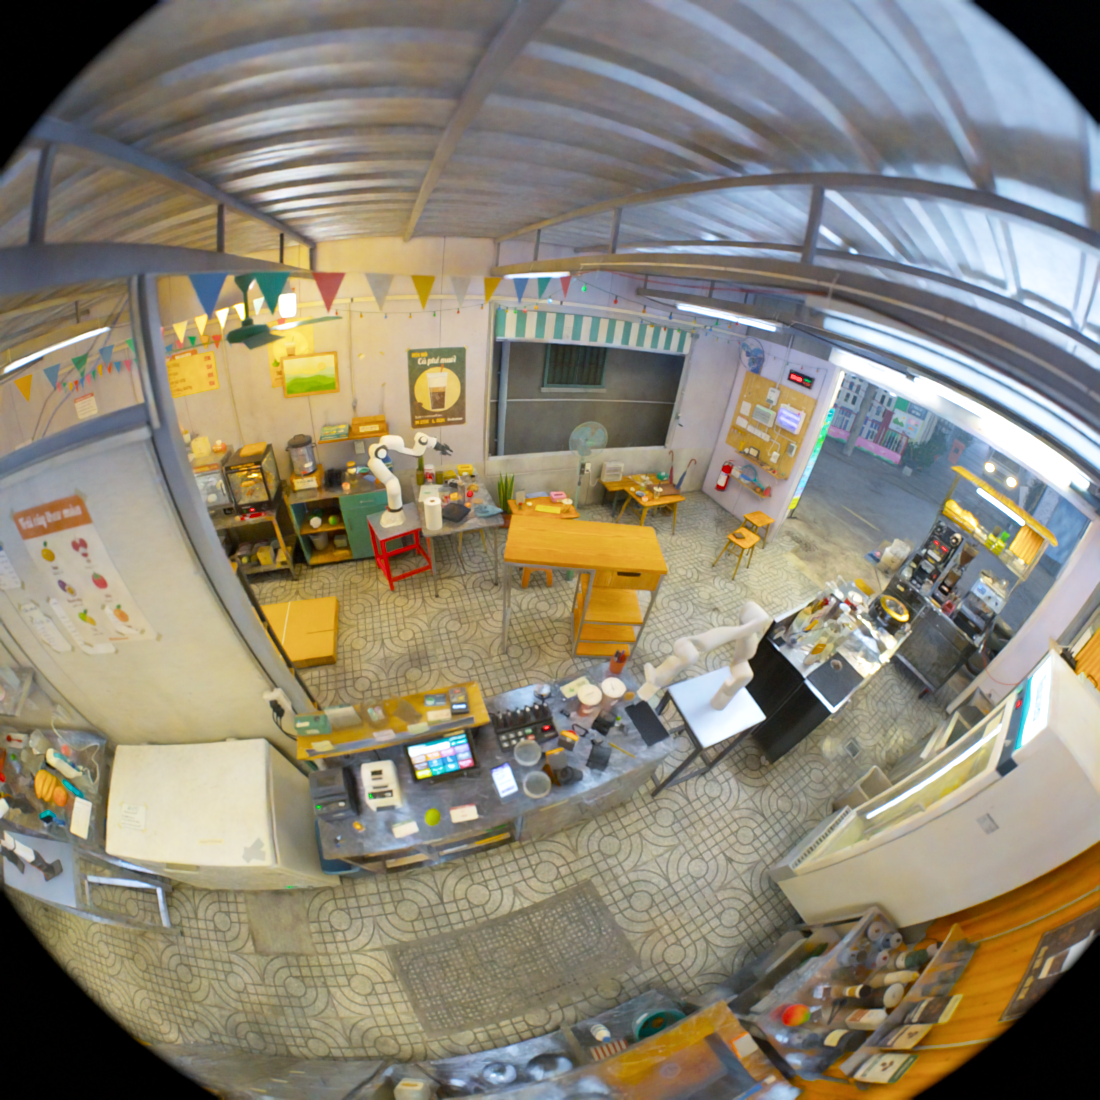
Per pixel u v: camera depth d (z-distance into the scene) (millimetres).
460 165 926
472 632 2996
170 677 923
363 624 2869
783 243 1374
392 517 3020
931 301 443
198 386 2221
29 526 395
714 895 1460
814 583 4060
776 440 4295
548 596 3457
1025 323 639
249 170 565
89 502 531
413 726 1189
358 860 1100
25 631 445
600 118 566
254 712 1205
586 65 339
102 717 795
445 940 1160
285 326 1342
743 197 933
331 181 857
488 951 1150
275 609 2671
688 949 1187
